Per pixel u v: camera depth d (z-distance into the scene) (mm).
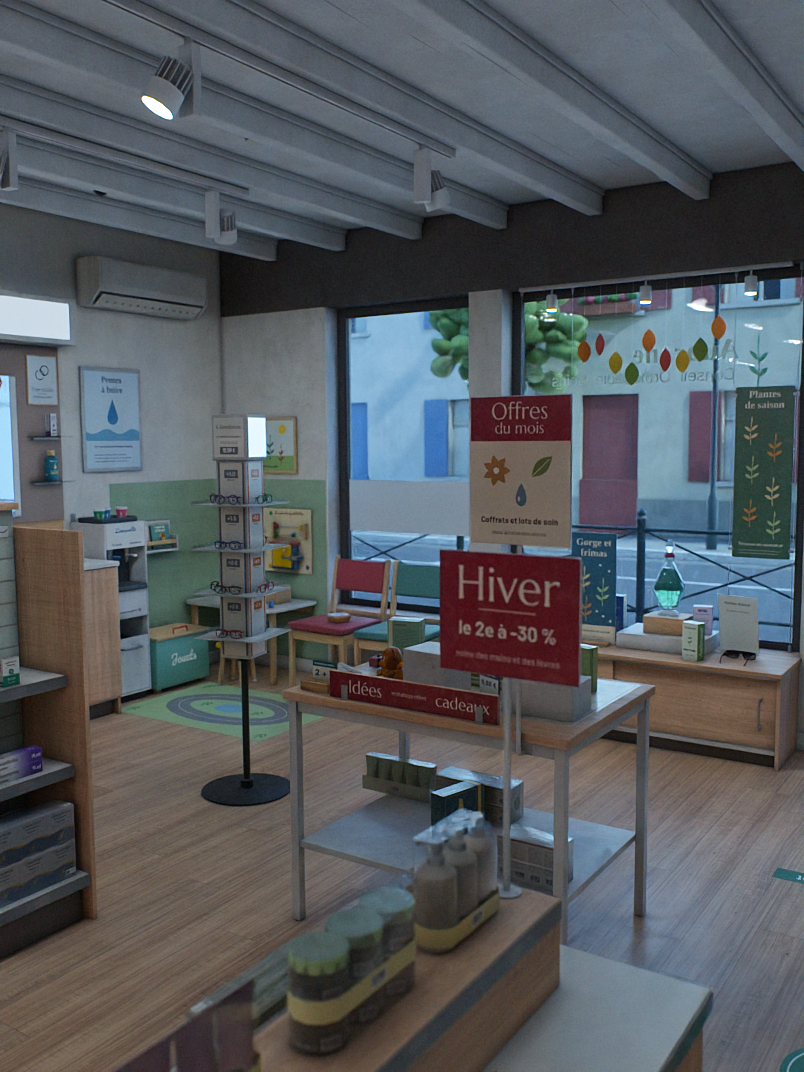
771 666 4801
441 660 1969
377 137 4378
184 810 4256
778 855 3755
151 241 6402
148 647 6118
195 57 2879
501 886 1953
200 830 4036
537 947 1832
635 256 5276
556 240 5517
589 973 1974
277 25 3116
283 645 6897
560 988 1921
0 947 3039
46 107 3767
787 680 4781
